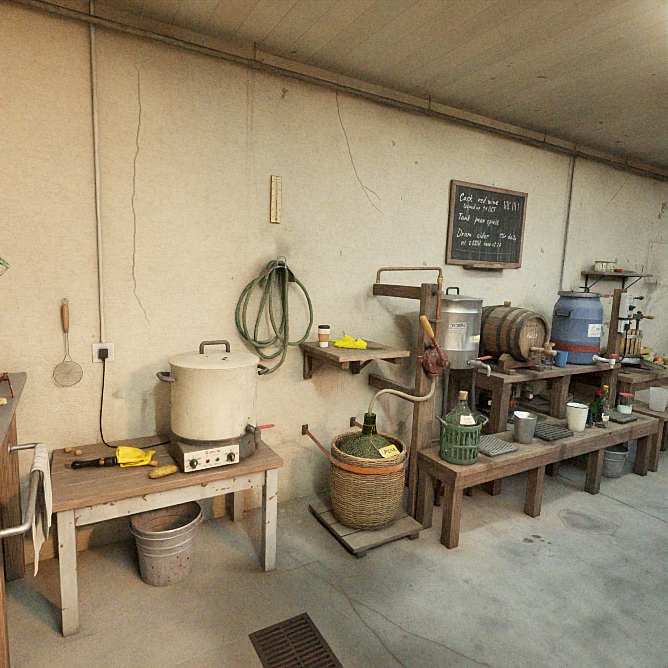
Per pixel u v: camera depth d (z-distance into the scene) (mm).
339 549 2102
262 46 2072
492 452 2248
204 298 2146
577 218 3505
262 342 2256
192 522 1823
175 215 2029
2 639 1348
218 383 1732
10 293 1763
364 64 2213
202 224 2094
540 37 1904
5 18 1644
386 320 2710
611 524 2407
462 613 1733
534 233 3277
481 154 2912
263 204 2228
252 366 1832
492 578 1940
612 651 1581
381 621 1678
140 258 1981
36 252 1789
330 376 2563
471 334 2440
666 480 2971
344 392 2627
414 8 1730
